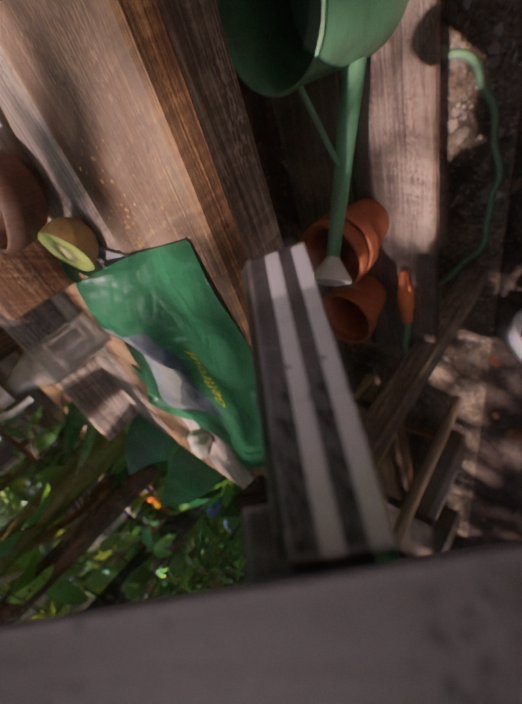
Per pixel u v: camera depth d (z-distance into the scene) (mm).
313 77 416
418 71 482
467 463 1442
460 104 729
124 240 327
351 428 51
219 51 244
